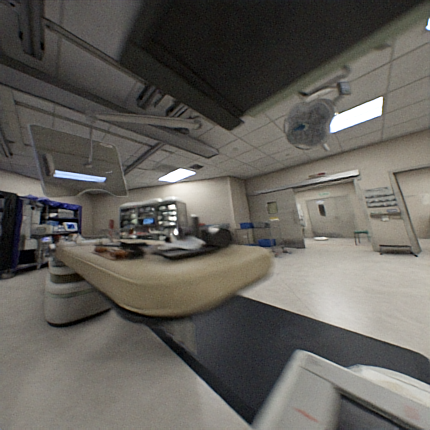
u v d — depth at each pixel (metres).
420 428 0.227
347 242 4.830
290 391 0.285
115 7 1.117
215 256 0.385
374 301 1.379
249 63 0.379
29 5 1.044
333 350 0.879
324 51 0.361
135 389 0.736
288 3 0.278
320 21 0.306
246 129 2.646
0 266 2.766
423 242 4.082
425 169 4.747
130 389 0.737
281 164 4.349
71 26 1.206
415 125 2.821
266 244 3.635
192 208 5.214
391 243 3.188
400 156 3.163
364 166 3.518
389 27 0.323
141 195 5.829
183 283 0.243
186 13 0.284
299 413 0.251
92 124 1.361
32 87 1.427
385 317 1.153
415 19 0.312
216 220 4.941
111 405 0.674
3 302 1.822
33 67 1.482
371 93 2.031
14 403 0.705
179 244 0.475
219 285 0.275
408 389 0.366
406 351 0.846
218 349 0.933
